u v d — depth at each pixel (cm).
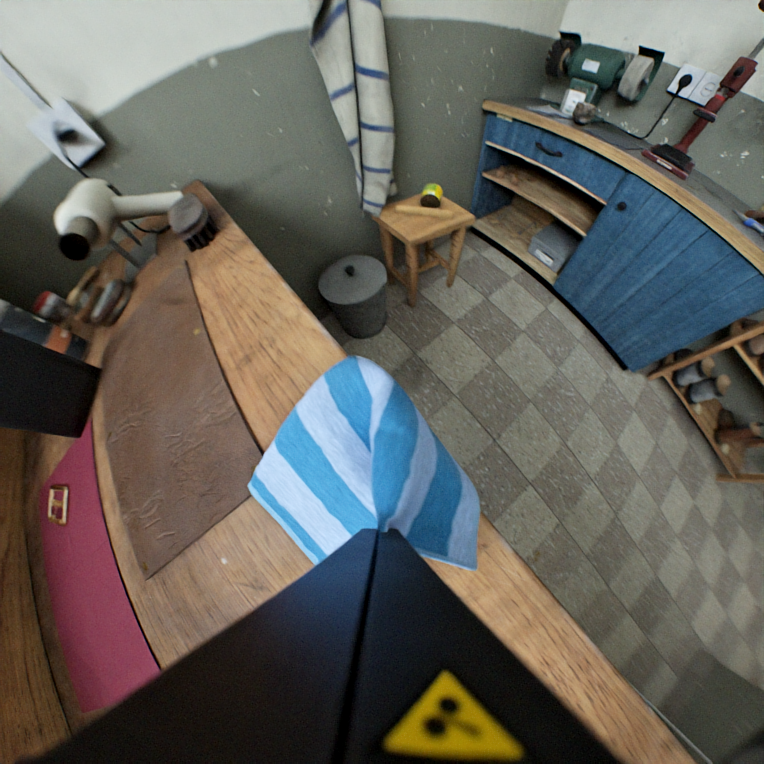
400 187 76.9
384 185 62.1
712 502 60.8
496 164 84.4
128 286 21.7
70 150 14.0
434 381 101.2
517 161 88.5
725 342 43.9
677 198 30.6
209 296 18.4
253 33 17.3
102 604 10.0
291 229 67.1
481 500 85.0
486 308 109.5
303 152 46.5
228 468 13.1
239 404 14.6
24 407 9.8
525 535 77.9
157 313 18.8
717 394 54.0
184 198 21.5
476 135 67.5
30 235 17.3
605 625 56.0
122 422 15.3
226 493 12.6
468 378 100.1
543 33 31.8
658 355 65.2
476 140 70.1
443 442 93.5
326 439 12.2
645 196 38.2
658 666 41.2
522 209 118.9
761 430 48.6
